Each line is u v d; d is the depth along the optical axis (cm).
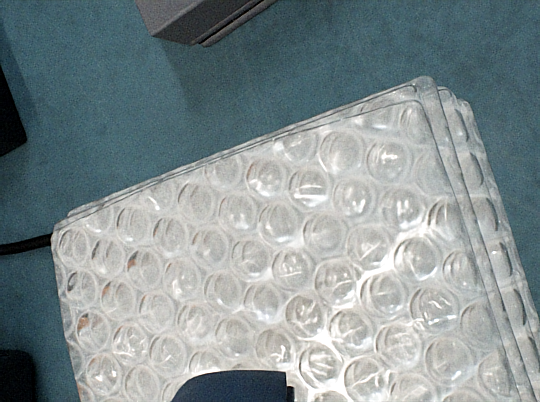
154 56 28.8
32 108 31.0
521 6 23.8
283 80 26.8
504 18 24.0
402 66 25.2
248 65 27.3
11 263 31.5
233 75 27.6
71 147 30.3
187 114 28.3
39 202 30.9
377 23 25.5
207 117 28.0
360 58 25.7
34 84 30.9
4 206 31.6
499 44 24.0
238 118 27.5
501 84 24.0
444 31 24.7
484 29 24.2
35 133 31.0
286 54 26.8
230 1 25.3
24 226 31.2
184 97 28.3
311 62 26.4
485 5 24.2
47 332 30.8
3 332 31.7
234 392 13.9
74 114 30.2
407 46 25.1
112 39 29.5
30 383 30.2
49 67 30.6
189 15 25.0
